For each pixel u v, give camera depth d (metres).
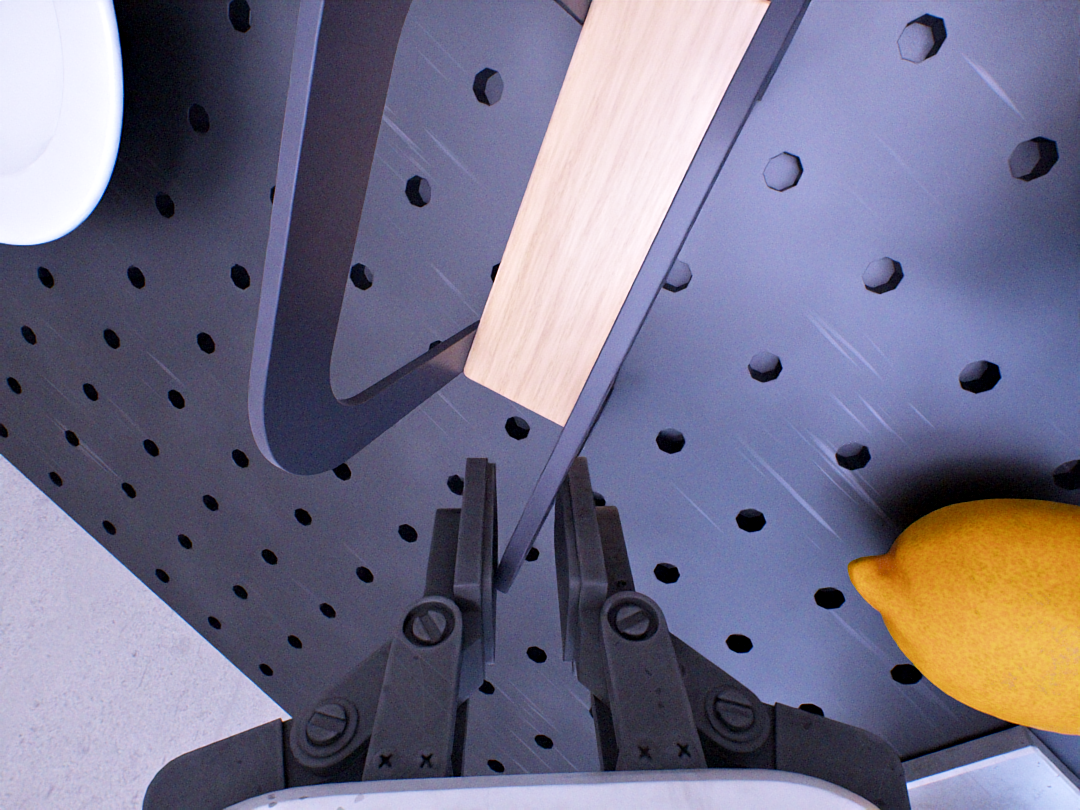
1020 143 0.174
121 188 0.287
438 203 0.239
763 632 0.271
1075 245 0.180
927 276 0.195
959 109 0.176
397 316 0.266
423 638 0.100
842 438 0.225
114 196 0.290
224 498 0.355
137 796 0.348
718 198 0.206
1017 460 0.208
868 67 0.178
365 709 0.094
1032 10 0.162
